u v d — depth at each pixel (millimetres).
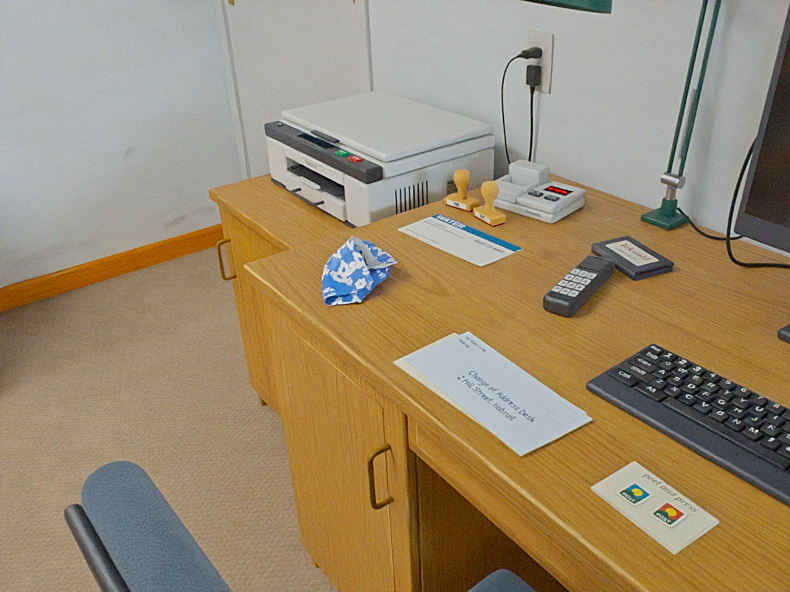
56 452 1921
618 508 693
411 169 1424
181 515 1707
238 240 1704
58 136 2498
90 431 1991
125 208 2732
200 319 2488
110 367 2258
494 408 830
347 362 971
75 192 2603
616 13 1269
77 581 1555
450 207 1359
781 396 833
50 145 2495
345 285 1070
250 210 1597
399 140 1448
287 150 1609
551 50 1410
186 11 2588
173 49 2612
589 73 1359
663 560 643
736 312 995
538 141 1525
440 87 1733
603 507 699
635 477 727
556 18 1381
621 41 1279
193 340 2373
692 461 748
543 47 1422
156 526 468
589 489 721
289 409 1299
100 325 2483
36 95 2410
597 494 713
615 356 917
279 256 1209
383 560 1153
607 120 1360
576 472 742
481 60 1587
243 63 2609
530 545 781
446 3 1621
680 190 1278
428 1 1668
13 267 2577
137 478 511
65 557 1613
